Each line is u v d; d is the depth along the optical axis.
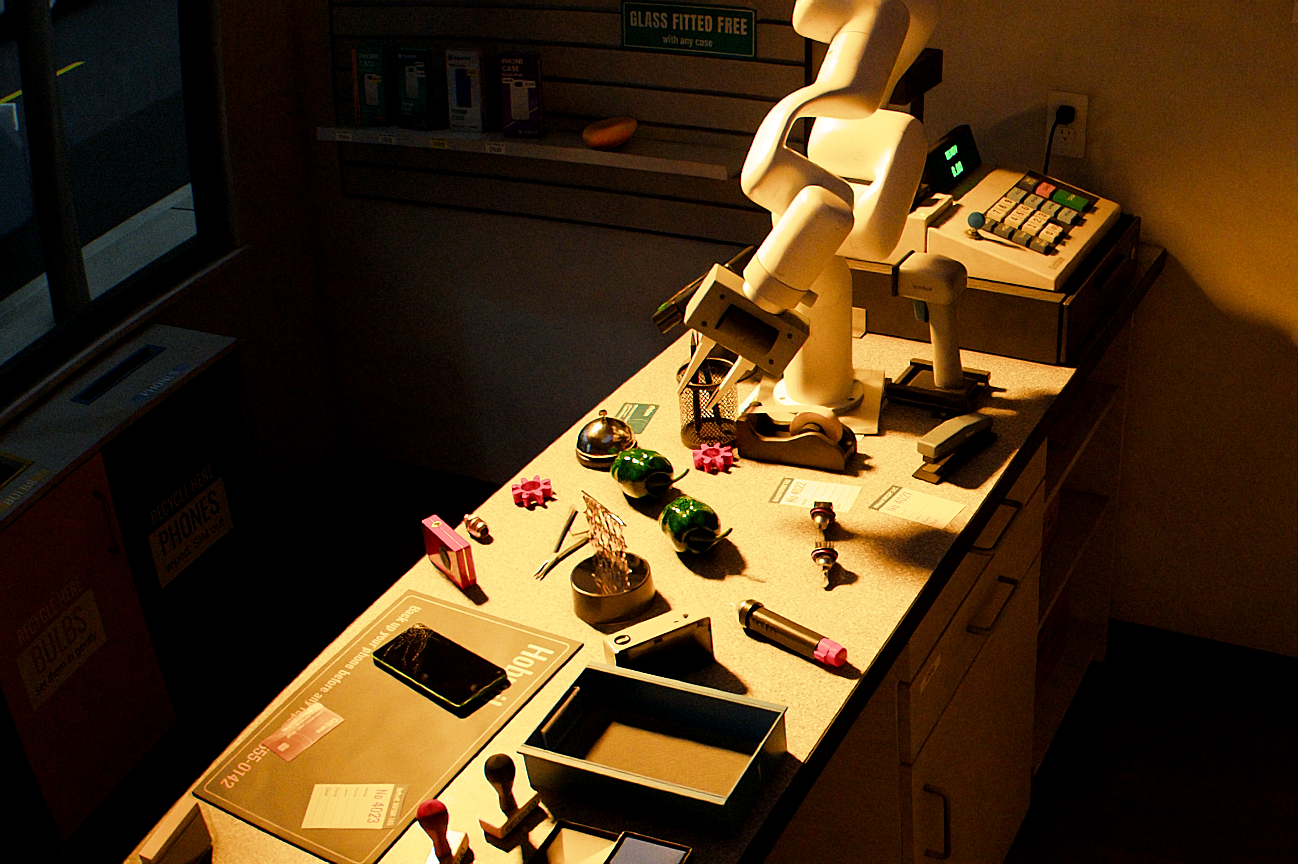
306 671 1.467
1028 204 2.354
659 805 1.357
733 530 1.788
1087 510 2.912
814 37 1.791
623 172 2.805
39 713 2.092
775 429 1.955
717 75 2.658
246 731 1.372
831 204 1.659
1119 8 2.473
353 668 1.478
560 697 1.418
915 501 1.884
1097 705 3.064
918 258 2.026
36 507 2.024
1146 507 2.986
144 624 2.383
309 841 1.261
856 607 1.685
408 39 2.735
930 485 1.921
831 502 1.797
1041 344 2.223
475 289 3.047
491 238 2.970
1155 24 2.476
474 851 1.296
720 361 1.946
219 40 2.549
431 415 3.259
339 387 3.281
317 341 3.177
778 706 1.450
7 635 1.984
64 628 2.144
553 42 2.691
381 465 3.374
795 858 2.056
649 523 1.781
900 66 1.934
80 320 2.391
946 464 1.955
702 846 1.347
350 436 3.354
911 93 2.322
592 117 2.764
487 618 1.582
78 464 2.121
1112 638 3.167
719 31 2.608
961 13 2.530
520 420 3.208
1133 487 2.968
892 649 1.658
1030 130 2.623
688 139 2.740
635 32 2.638
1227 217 2.636
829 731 1.509
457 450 3.296
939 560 1.782
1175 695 3.118
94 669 2.246
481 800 1.352
